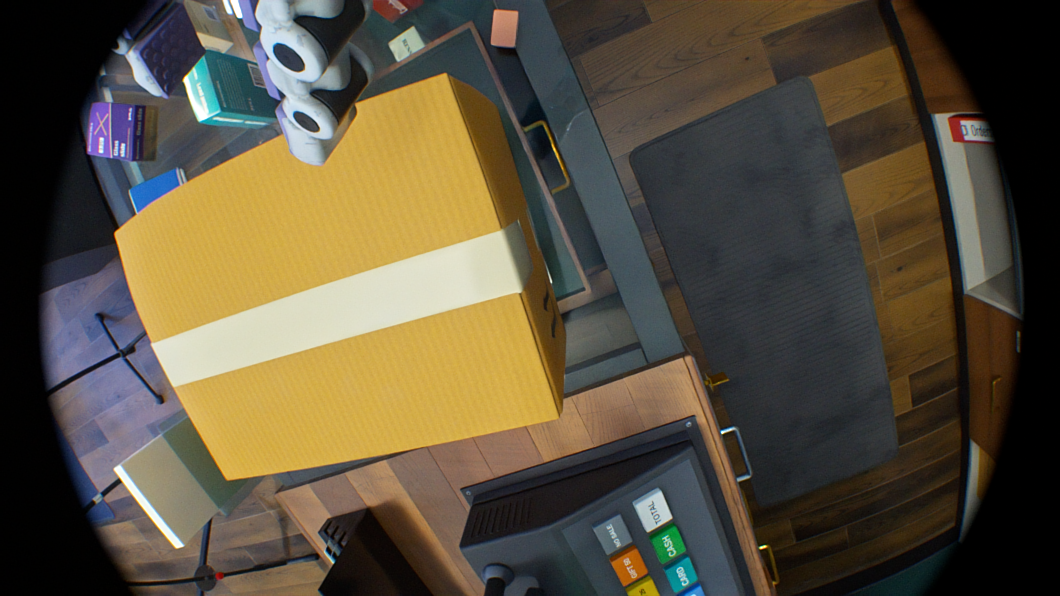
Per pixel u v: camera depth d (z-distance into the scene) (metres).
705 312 1.413
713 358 1.461
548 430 0.519
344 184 0.281
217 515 1.986
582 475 0.501
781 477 1.581
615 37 1.196
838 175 1.238
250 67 0.622
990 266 1.152
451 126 0.264
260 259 0.304
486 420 0.325
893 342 1.383
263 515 1.938
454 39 0.602
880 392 1.437
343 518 0.586
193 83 0.538
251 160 0.281
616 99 1.250
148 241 0.310
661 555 0.475
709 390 1.505
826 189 1.255
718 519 0.493
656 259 1.383
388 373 0.322
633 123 1.266
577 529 0.454
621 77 1.229
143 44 0.100
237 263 0.307
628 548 0.471
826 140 1.212
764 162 1.253
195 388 0.347
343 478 0.577
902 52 1.090
